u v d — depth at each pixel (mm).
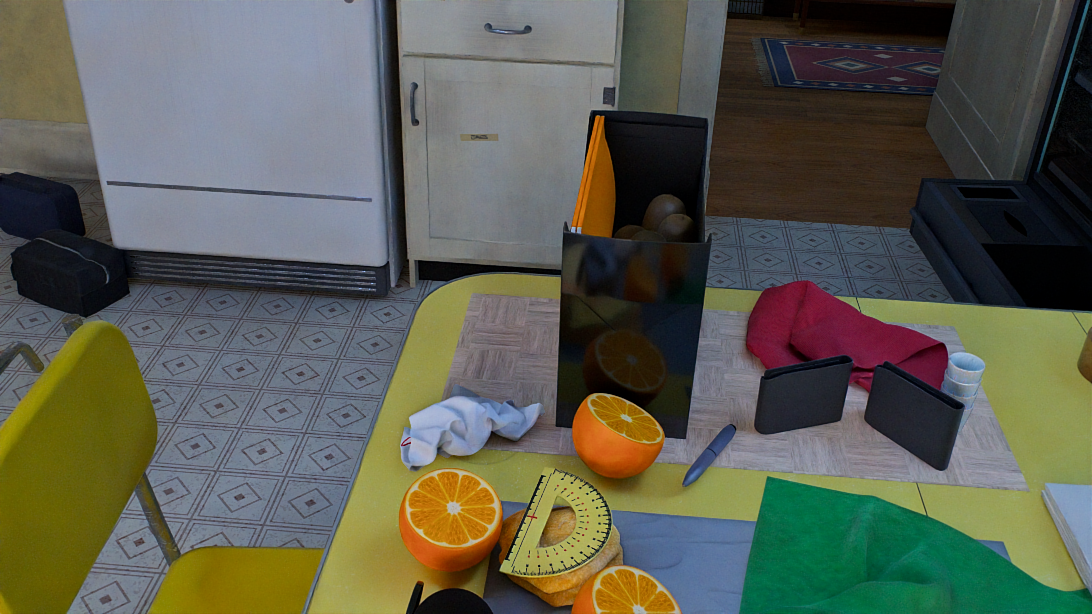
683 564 1042
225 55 2536
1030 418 1266
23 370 2590
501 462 1167
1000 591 1018
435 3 2523
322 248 2792
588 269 1088
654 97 3244
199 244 2818
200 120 2630
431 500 1005
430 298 1463
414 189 2784
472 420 1166
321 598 991
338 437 2403
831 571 1036
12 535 1037
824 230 3370
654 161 1386
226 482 2262
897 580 1019
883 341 1376
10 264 3033
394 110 2758
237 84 2572
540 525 1010
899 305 1484
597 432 1096
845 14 5416
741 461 1179
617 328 1140
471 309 1439
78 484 1163
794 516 1104
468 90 2637
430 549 972
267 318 2826
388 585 1007
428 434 1151
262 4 2463
